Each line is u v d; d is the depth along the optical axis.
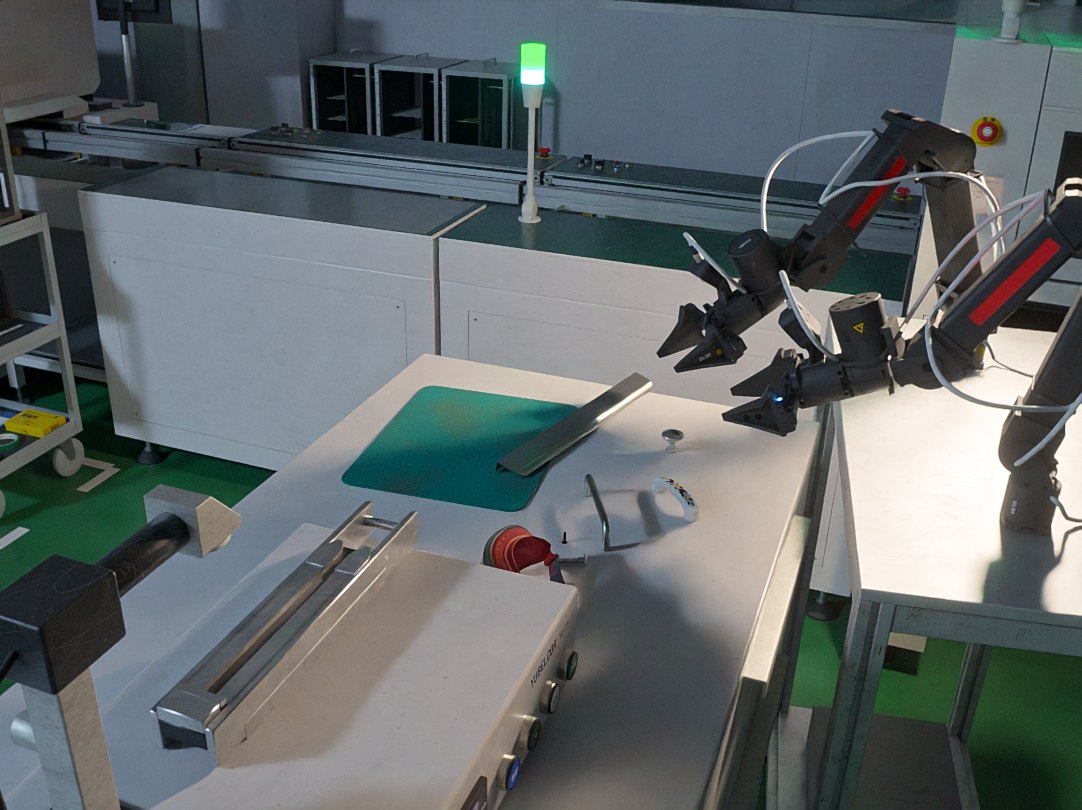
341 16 5.271
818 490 2.039
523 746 0.914
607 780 0.939
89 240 3.141
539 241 2.716
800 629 2.177
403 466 1.438
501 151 3.653
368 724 0.840
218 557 1.235
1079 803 2.241
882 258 2.672
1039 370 1.206
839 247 1.529
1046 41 2.087
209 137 3.778
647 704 1.030
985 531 1.259
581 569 1.235
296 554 1.053
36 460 3.476
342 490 1.382
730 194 3.212
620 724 1.004
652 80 4.866
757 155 4.835
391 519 1.321
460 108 4.988
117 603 0.654
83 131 3.957
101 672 1.047
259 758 0.803
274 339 3.043
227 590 1.178
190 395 3.242
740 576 1.230
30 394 3.925
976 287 1.181
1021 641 1.138
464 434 1.527
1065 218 1.109
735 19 4.634
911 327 1.865
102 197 3.060
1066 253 1.122
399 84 5.115
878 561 1.196
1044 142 2.064
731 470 1.458
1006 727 2.454
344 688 0.878
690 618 1.155
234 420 3.219
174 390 3.257
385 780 0.787
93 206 3.084
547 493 1.389
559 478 1.425
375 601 0.987
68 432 3.294
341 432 1.528
